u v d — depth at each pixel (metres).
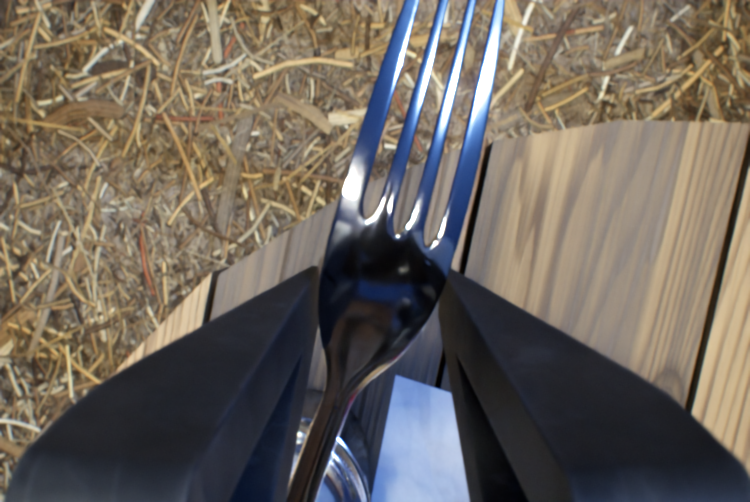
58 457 0.074
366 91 0.981
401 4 0.973
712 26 0.944
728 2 0.943
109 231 1.015
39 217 1.021
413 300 0.131
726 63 0.946
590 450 0.077
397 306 0.131
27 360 1.031
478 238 0.363
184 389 0.090
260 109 0.988
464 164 0.128
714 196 0.354
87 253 1.018
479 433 0.120
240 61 0.992
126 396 0.087
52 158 1.016
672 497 0.071
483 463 0.116
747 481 0.072
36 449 0.075
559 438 0.079
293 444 0.127
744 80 0.946
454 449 0.368
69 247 1.020
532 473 0.084
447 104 0.129
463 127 0.974
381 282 0.129
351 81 0.982
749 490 0.071
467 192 0.129
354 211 0.127
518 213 0.362
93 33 1.005
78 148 1.013
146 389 0.089
